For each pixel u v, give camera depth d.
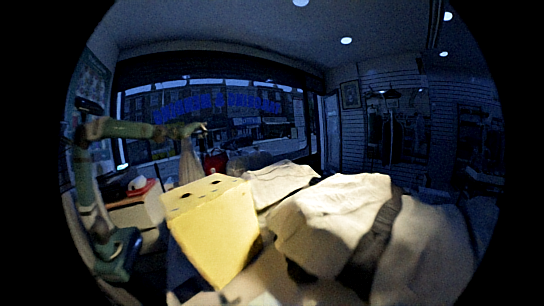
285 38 1.502
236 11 0.804
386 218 0.289
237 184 0.339
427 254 0.100
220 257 0.252
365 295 0.149
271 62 1.923
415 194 1.436
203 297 0.178
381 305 0.090
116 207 0.311
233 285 0.248
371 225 0.286
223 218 0.280
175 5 0.363
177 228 0.172
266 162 1.417
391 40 1.031
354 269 0.203
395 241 0.182
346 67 2.315
